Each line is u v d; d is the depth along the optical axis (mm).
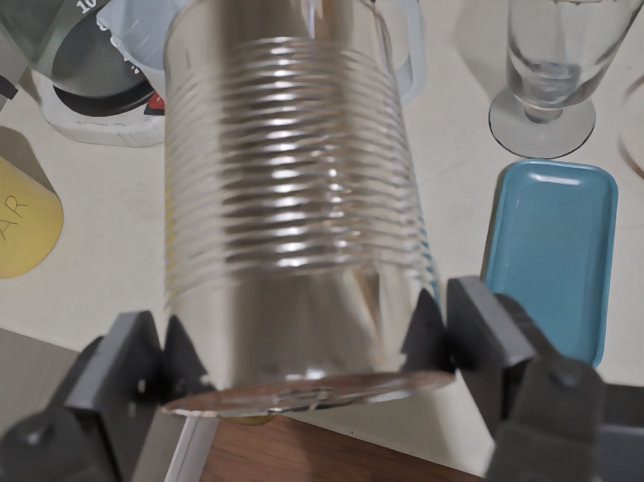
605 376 325
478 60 436
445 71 439
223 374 105
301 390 139
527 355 95
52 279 445
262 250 113
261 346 105
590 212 360
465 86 429
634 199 363
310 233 114
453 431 332
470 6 460
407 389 157
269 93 128
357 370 103
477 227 380
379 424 343
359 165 125
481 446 325
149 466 1048
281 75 130
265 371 102
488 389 105
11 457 82
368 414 347
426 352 114
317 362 102
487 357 103
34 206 432
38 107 531
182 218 127
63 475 78
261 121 124
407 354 110
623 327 333
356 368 103
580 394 83
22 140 518
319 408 171
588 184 366
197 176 127
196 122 133
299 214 115
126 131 450
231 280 113
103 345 112
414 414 341
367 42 145
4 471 79
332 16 141
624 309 337
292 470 1200
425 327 117
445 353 122
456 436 330
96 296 429
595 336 323
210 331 111
